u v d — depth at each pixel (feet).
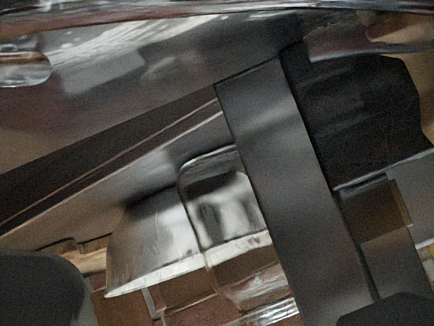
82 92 2.216
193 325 10.182
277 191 2.565
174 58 2.226
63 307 0.193
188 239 4.252
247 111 2.589
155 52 2.129
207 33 2.136
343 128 2.458
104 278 10.378
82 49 1.925
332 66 2.470
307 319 2.536
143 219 4.368
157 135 3.554
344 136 2.457
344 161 2.454
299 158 2.558
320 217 2.541
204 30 2.107
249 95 2.590
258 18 2.169
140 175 3.914
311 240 2.543
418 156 2.427
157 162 3.784
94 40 1.900
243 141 2.587
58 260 0.212
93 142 3.730
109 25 1.857
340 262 2.527
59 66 1.981
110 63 2.086
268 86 2.581
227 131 3.706
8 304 0.195
